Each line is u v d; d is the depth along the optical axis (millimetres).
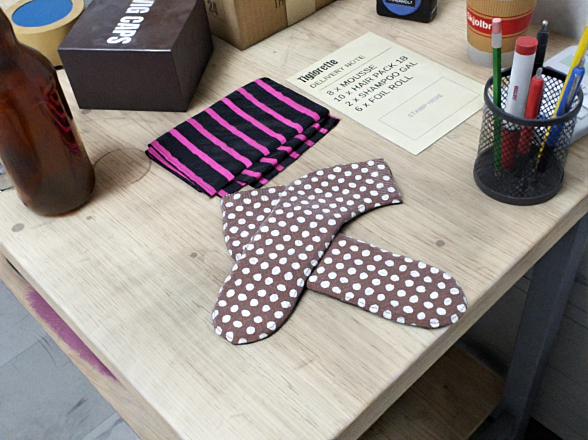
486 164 676
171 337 567
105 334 575
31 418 1554
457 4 897
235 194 668
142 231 655
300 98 759
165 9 786
